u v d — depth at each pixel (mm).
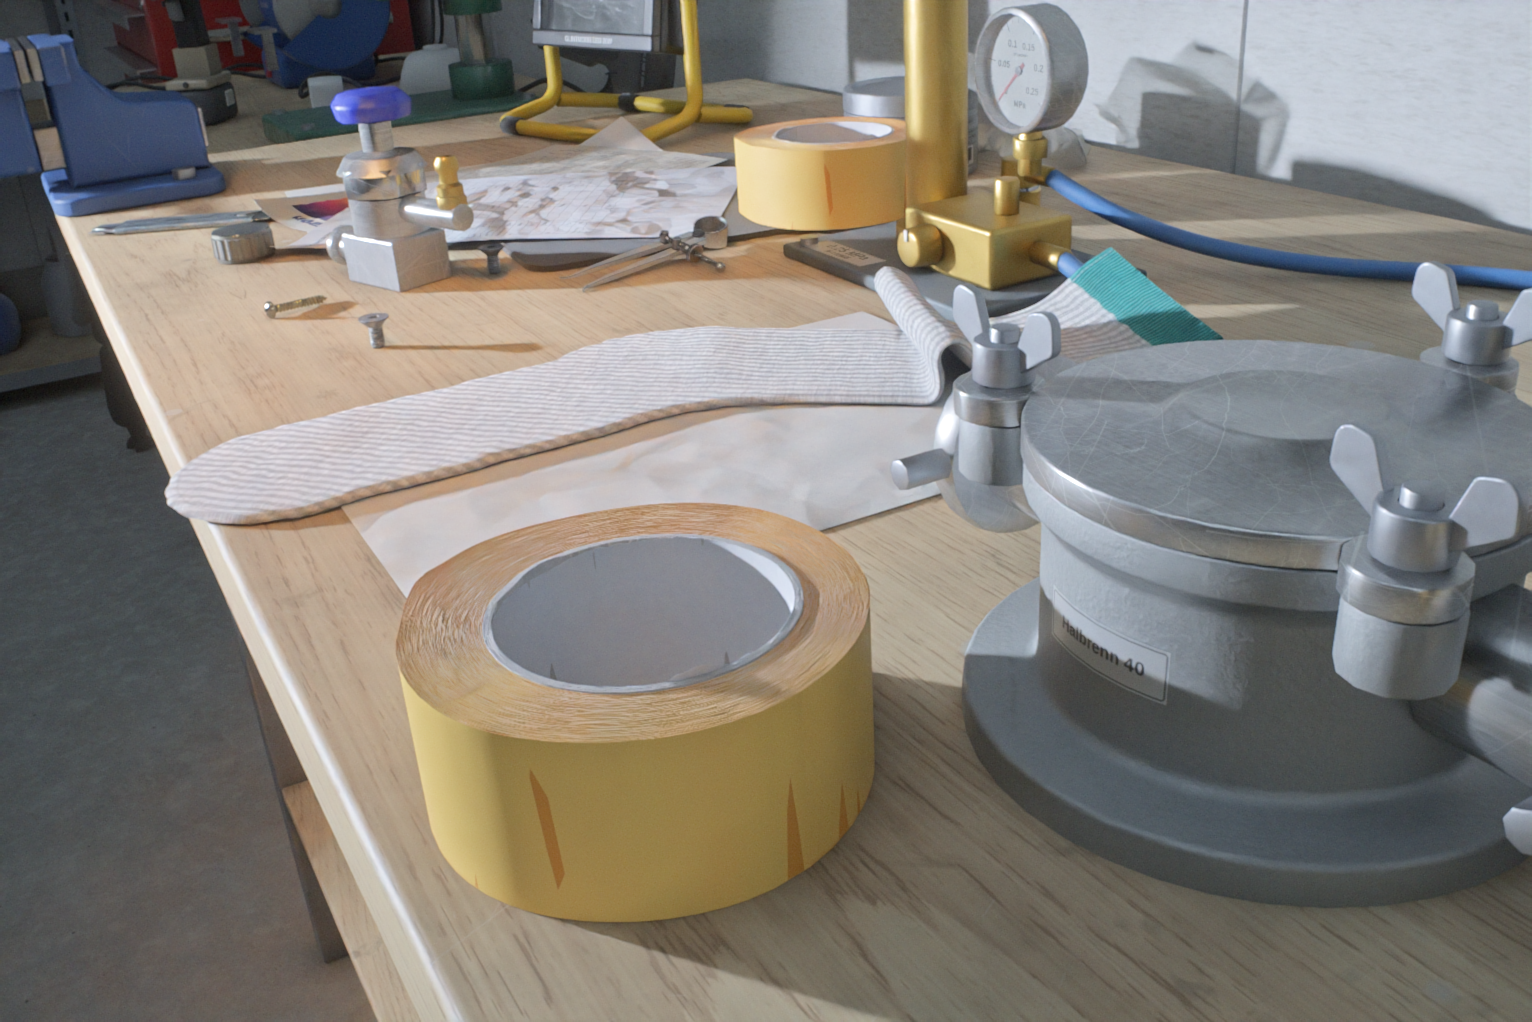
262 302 812
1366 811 315
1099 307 672
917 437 565
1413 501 264
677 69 1797
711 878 312
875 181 867
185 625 2344
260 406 646
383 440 583
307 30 2079
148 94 1151
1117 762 337
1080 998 286
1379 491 273
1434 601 263
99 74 3706
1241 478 311
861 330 683
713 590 384
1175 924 304
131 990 1557
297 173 1184
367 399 646
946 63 757
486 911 320
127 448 3121
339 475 551
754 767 305
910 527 492
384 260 809
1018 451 372
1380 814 314
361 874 367
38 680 2201
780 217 882
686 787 300
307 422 609
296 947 1610
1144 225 742
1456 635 268
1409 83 889
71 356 3451
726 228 854
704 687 311
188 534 2681
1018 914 310
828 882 323
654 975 299
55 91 1072
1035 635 393
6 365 3415
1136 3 1077
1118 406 355
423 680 320
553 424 589
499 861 316
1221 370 375
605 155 1147
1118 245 822
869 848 334
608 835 304
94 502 2852
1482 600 297
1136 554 307
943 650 415
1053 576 349
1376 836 308
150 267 908
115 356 2996
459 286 818
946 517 498
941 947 302
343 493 535
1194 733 321
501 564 372
